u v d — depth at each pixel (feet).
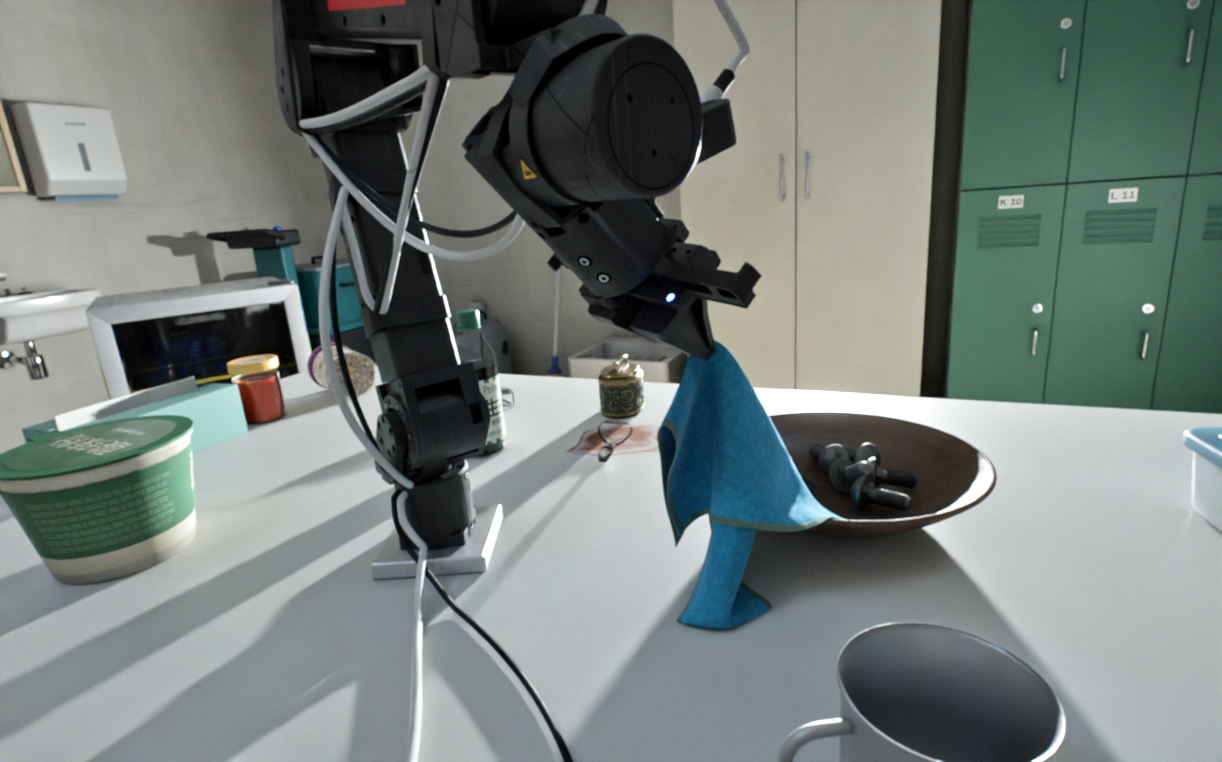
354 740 1.179
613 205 1.080
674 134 0.886
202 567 1.829
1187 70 6.188
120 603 1.680
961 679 0.964
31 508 1.673
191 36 10.067
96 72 8.952
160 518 1.837
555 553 1.757
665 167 0.885
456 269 12.408
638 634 1.405
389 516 2.051
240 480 2.440
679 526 1.555
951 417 2.514
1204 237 6.456
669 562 1.671
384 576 1.688
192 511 1.976
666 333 1.181
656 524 1.870
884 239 7.568
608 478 2.205
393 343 1.569
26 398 8.428
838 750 1.079
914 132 7.149
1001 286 7.329
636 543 1.776
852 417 2.198
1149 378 6.968
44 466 1.686
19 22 8.175
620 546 1.767
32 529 1.709
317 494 2.260
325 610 1.581
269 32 11.237
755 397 1.457
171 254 9.959
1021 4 6.585
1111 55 6.394
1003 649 0.910
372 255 1.558
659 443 1.362
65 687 1.379
